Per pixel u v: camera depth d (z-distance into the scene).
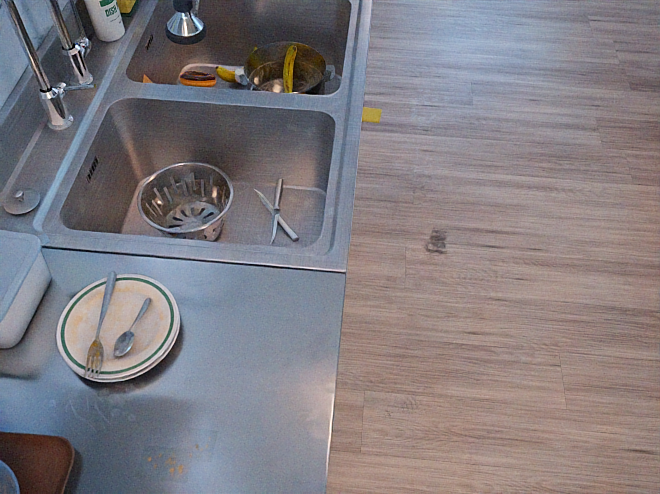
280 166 1.543
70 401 0.963
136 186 1.581
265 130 1.456
